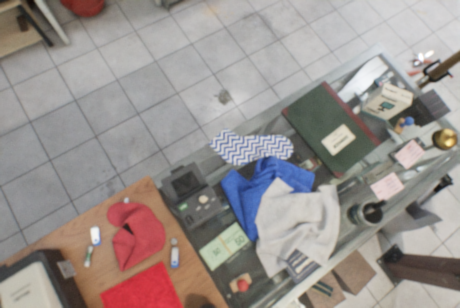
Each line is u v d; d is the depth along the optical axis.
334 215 0.902
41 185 1.711
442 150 1.011
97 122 1.863
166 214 0.863
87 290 0.782
